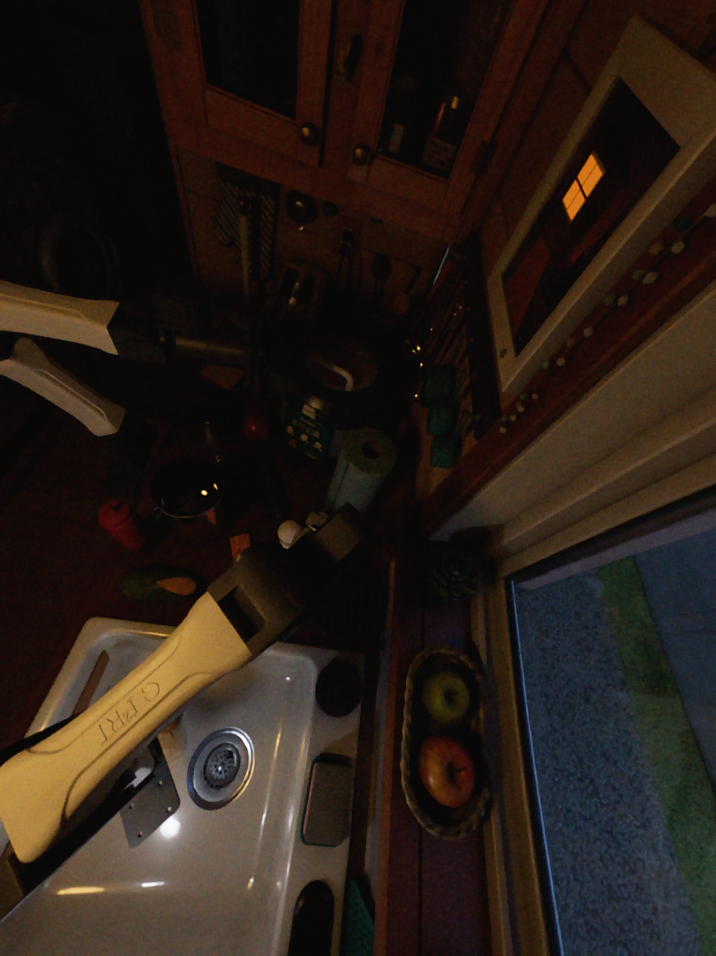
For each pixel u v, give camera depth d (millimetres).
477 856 472
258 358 540
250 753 800
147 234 2669
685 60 286
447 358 790
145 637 695
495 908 440
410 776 488
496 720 539
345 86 606
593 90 401
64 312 510
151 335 534
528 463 434
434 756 459
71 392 650
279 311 986
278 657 755
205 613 281
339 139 661
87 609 698
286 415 842
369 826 642
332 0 530
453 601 573
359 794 662
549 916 427
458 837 443
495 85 577
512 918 441
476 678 537
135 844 564
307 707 728
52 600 1440
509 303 501
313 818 595
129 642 748
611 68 380
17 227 1383
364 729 712
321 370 798
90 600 707
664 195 274
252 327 554
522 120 623
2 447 1509
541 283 428
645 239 297
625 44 366
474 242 740
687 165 260
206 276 1228
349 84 604
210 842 721
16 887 235
